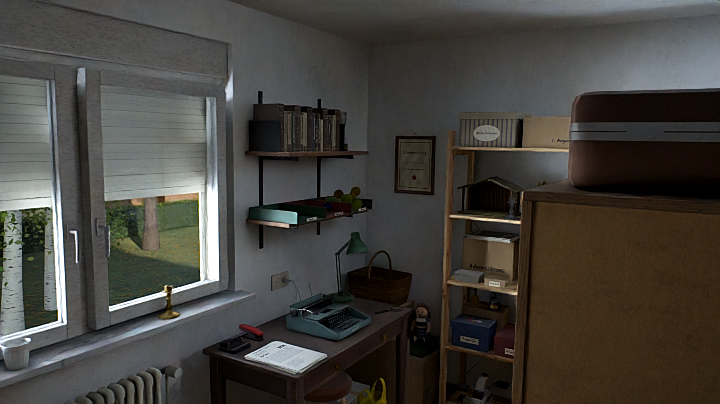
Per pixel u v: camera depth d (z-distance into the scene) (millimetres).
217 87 2622
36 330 1978
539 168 3266
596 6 2620
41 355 1961
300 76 3159
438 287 3687
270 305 3077
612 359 820
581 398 849
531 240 867
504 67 3319
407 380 3356
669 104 789
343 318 2774
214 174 2673
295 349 2459
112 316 2221
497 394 3538
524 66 3257
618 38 2981
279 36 2974
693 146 779
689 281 758
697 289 754
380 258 3905
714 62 2765
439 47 3525
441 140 3577
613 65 3007
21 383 1919
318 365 2320
